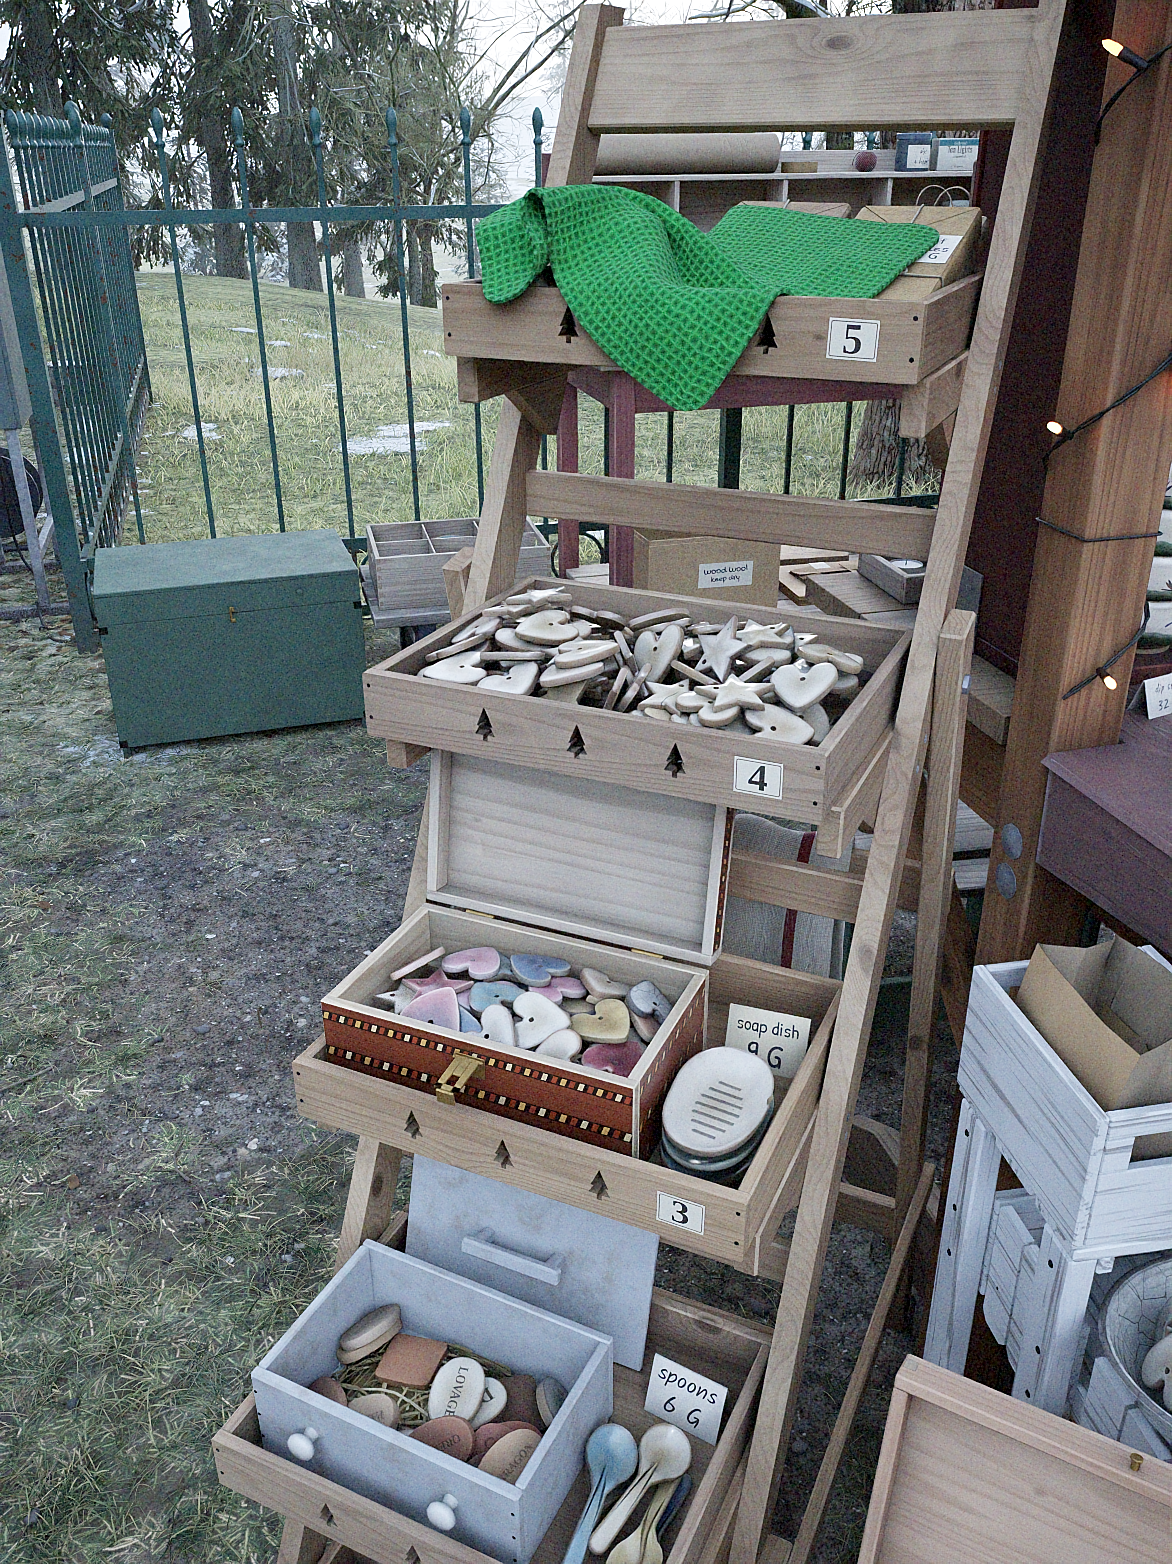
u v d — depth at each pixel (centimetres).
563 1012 96.7
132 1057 204.6
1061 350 110.3
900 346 86.2
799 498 107.9
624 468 295.7
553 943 105.9
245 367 836.8
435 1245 116.9
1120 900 100.0
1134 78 87.8
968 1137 98.5
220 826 273.8
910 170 330.6
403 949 107.2
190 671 299.7
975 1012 94.3
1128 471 98.8
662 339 90.9
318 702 312.3
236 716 307.5
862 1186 174.5
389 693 98.5
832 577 152.6
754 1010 104.2
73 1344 155.6
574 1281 111.4
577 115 114.6
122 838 269.4
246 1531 134.5
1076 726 107.9
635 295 91.3
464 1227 115.4
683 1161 90.8
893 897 102.9
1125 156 91.0
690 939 104.2
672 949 102.8
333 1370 108.6
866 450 531.9
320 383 754.6
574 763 93.7
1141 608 104.5
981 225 103.7
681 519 112.8
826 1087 101.1
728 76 111.1
